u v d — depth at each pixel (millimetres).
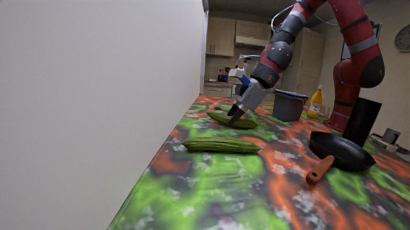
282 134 449
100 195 125
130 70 168
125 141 179
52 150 71
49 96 65
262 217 165
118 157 163
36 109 57
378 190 172
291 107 566
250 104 411
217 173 255
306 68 1937
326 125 600
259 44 1993
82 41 82
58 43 62
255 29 1996
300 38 1790
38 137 59
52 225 62
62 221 72
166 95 334
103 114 130
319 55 1798
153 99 261
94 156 119
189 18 441
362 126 316
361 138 325
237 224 157
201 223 158
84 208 99
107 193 138
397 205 129
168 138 376
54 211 66
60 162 78
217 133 426
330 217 145
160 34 237
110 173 146
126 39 143
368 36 245
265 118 615
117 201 157
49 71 61
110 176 145
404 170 217
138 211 163
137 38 166
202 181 234
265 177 246
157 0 187
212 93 2328
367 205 147
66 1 55
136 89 193
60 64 69
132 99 186
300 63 1920
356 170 228
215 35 2123
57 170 74
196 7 532
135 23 150
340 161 248
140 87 204
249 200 195
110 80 132
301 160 299
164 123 343
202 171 259
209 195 205
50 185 67
